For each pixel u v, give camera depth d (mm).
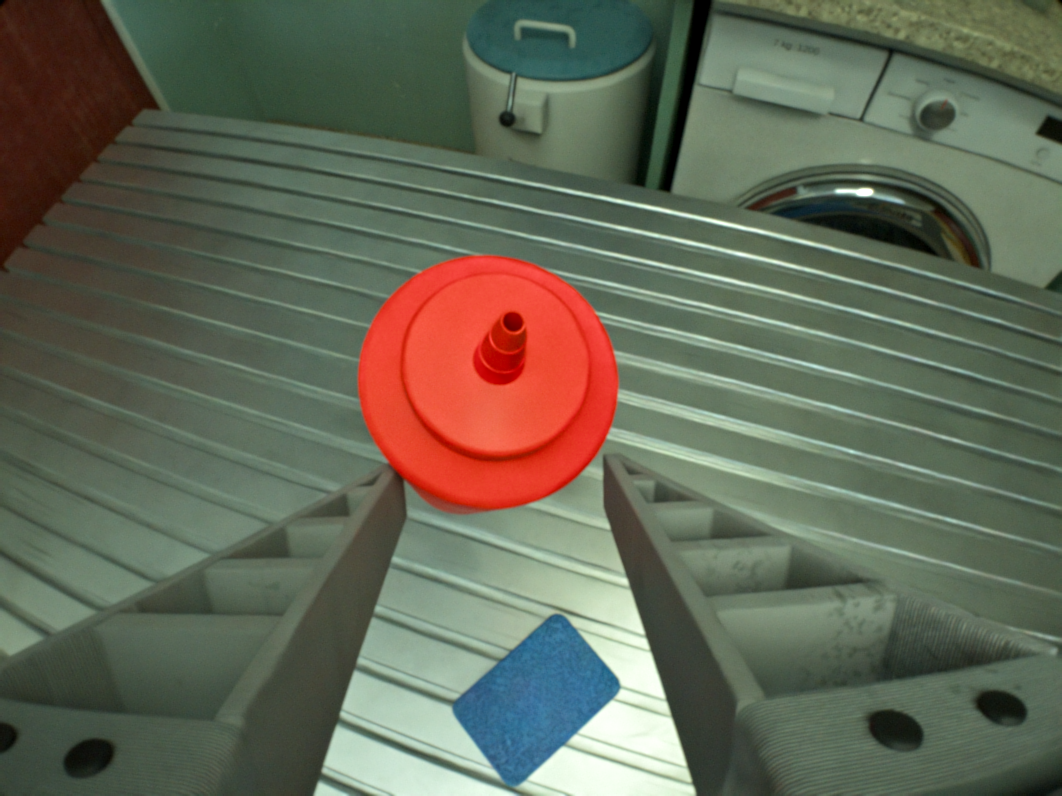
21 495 456
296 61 1539
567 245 571
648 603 84
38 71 1042
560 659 360
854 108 663
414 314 116
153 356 521
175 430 484
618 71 953
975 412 473
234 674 64
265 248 581
